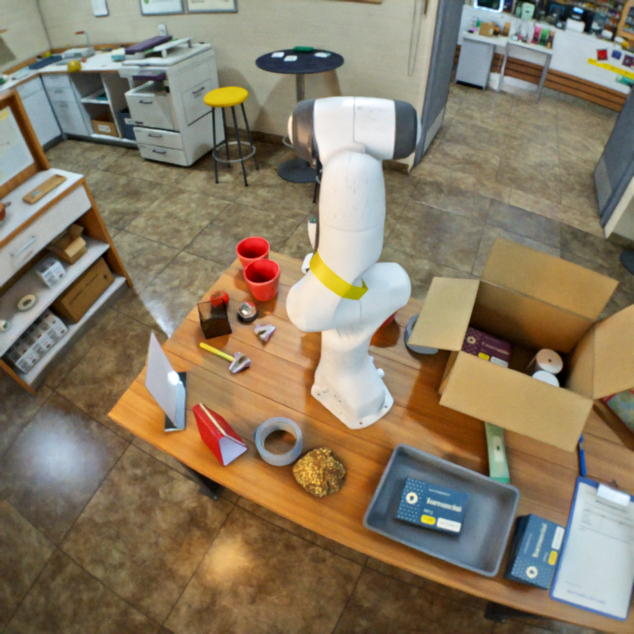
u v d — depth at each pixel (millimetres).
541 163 3532
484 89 4813
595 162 3652
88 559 1454
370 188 581
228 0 2676
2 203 1578
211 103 2614
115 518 1584
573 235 2819
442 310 976
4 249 1539
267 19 2709
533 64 4661
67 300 2042
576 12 3929
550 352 1003
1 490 1612
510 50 4683
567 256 2660
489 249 2686
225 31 2919
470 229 2822
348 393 942
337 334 862
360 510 844
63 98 3466
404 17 2316
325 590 1422
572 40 4149
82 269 2046
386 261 2600
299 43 2779
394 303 777
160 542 1530
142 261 2628
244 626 1325
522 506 828
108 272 2296
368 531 813
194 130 3225
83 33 3141
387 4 2290
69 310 2078
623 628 613
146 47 2739
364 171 568
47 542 1481
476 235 2780
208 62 2996
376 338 1142
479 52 4403
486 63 4471
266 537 1563
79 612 1302
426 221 2872
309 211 2941
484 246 2705
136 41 3303
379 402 972
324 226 648
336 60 2512
